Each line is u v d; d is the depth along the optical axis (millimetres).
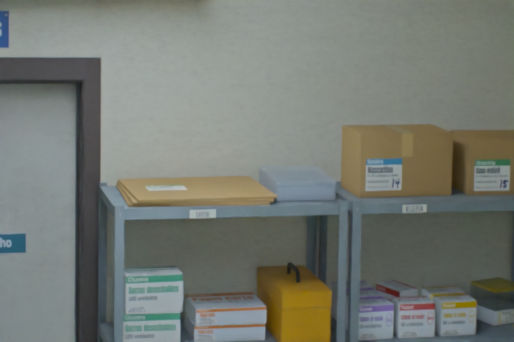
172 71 5869
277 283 5733
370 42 6060
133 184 5704
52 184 5904
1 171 5848
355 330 5668
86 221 5833
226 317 5658
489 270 6295
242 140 5969
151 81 5852
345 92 6056
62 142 5896
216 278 6000
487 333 5880
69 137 5901
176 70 5873
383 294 6033
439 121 6170
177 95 5884
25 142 5860
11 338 5926
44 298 5942
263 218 6024
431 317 5799
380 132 5761
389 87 6100
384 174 5749
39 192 5894
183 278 5966
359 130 5796
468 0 6147
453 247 6243
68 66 5754
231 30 5911
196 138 5921
